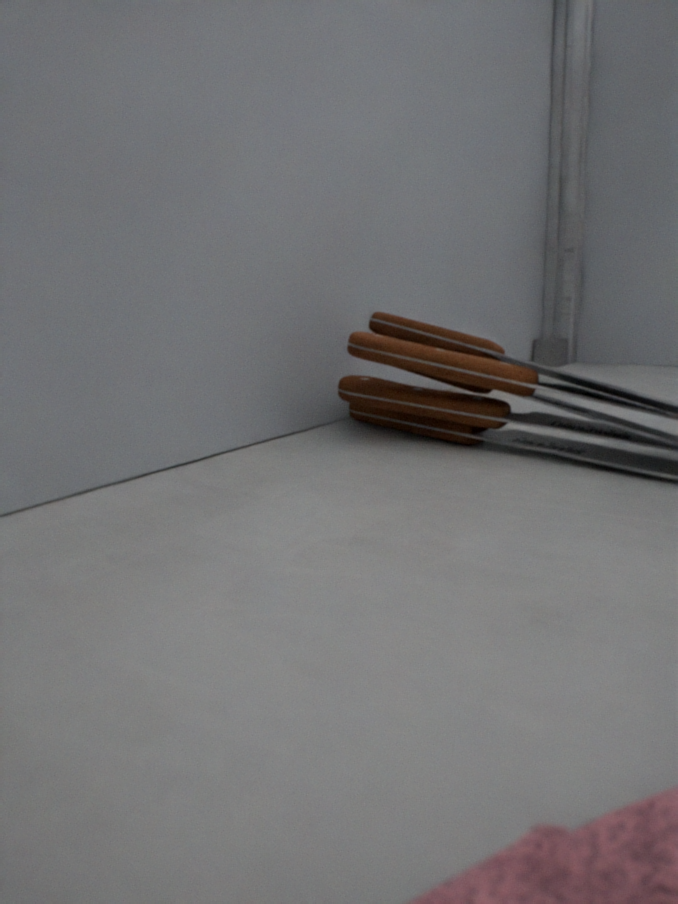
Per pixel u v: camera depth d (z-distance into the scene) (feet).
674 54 2.593
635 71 2.684
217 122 1.247
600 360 2.993
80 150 1.019
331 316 1.624
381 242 1.778
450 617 0.643
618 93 2.737
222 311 1.315
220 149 1.261
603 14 2.709
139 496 1.067
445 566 0.765
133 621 0.646
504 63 2.334
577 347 3.041
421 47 1.843
